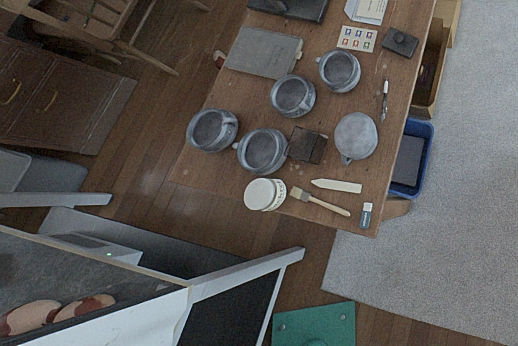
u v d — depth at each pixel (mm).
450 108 1868
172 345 894
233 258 1422
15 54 1431
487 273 1582
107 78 1803
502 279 1572
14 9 1193
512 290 1556
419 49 1144
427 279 1577
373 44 1151
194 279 979
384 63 1127
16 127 1476
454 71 1946
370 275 1587
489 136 1809
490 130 1821
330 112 1070
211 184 998
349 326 1510
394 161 1015
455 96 1892
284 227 1672
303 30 1177
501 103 1874
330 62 1097
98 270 913
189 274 1404
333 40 1161
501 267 1589
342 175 1001
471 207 1685
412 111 1783
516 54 1978
